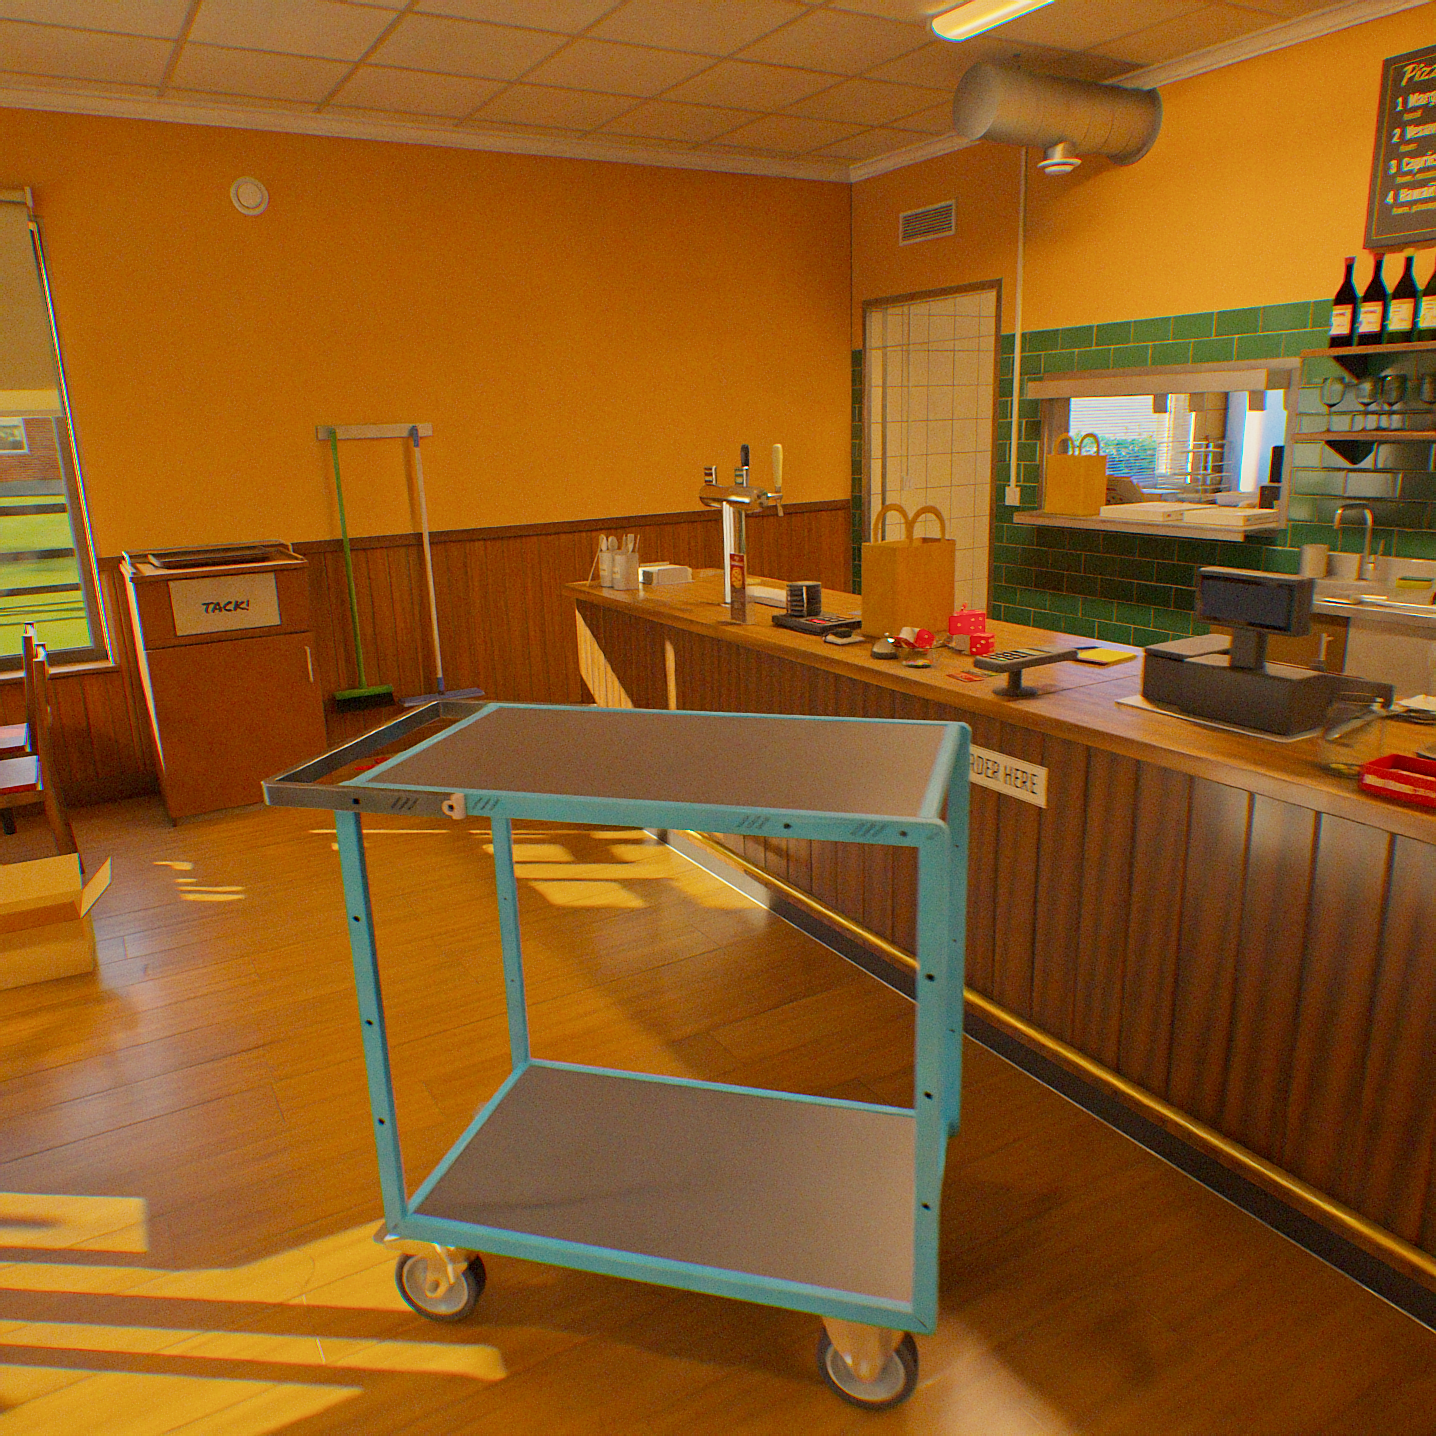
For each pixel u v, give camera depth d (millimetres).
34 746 4146
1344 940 1905
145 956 3455
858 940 3157
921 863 1484
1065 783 2394
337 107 4674
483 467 5479
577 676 5963
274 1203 2330
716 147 5584
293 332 4927
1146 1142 2410
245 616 4559
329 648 5280
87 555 4842
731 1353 1919
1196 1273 2061
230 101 4541
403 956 3400
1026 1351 1903
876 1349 1758
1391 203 3796
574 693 5974
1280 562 4380
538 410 5561
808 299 6211
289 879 4012
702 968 3264
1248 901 2054
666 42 4002
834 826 1504
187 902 3844
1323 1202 1927
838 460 6533
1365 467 4044
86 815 4764
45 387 4476
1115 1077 2299
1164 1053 2278
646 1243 1832
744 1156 2039
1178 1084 2260
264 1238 2229
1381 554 4043
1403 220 3772
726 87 4573
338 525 5190
